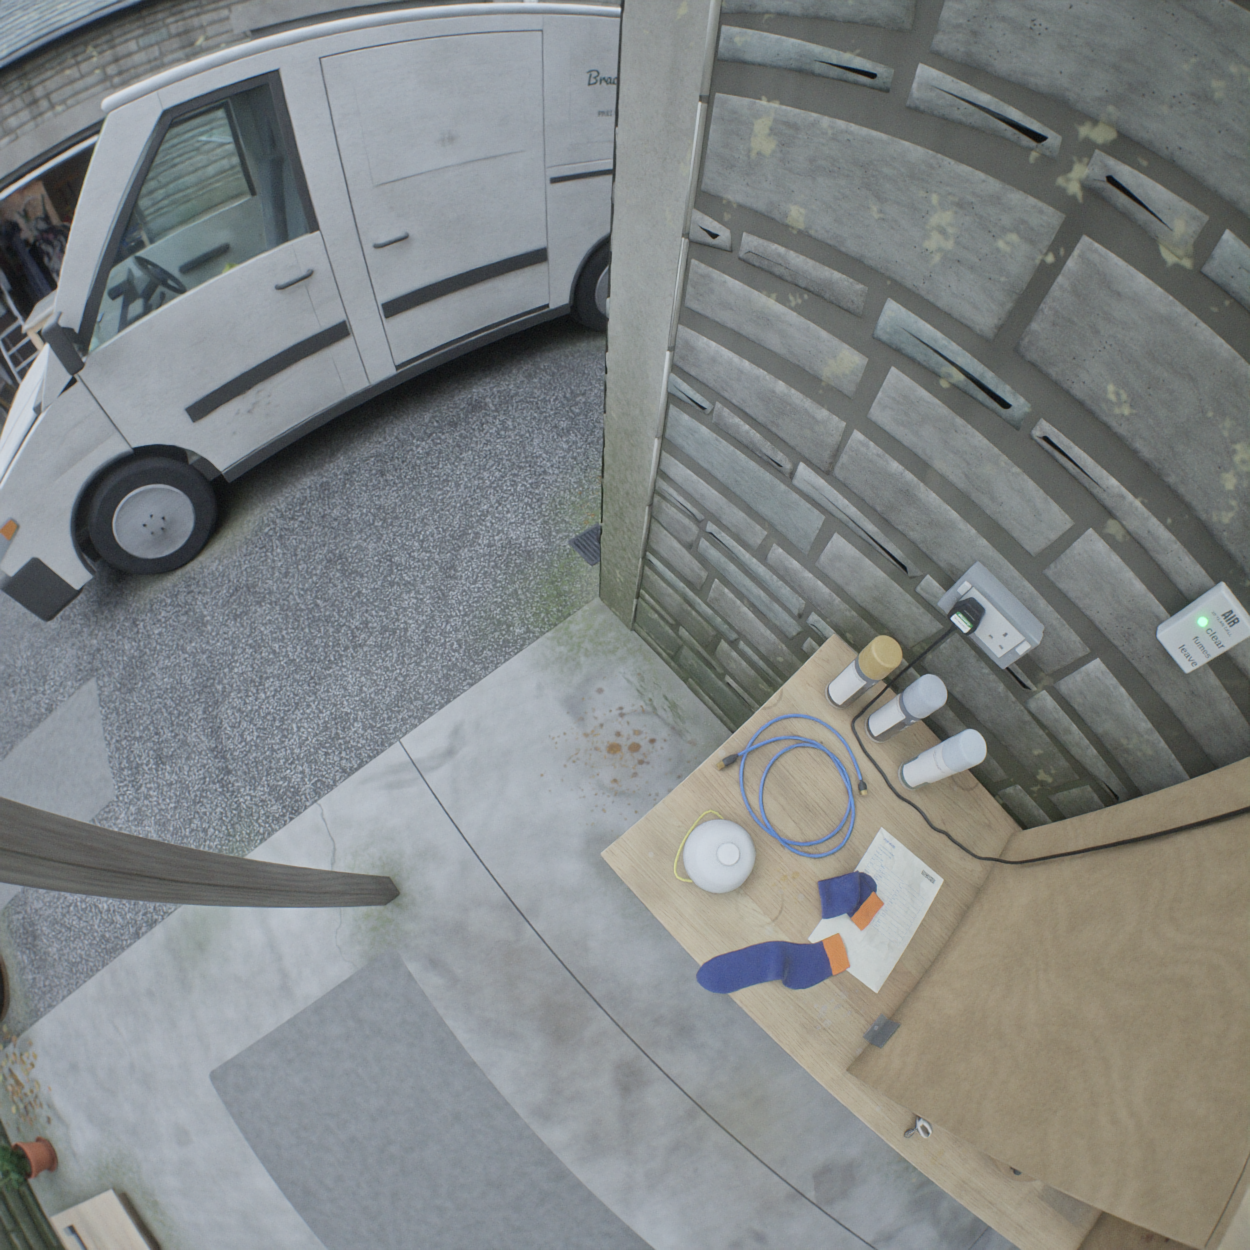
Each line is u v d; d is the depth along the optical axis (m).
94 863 0.367
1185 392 0.280
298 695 1.648
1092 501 0.437
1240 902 0.228
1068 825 0.620
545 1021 1.215
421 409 2.426
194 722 1.552
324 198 1.261
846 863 0.752
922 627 0.778
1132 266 0.262
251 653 1.712
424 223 1.604
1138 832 0.450
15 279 2.506
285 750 1.546
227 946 1.192
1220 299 0.205
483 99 1.299
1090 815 0.582
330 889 0.961
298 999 1.153
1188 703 0.411
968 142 0.306
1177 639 0.382
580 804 1.546
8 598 1.728
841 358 0.615
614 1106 1.093
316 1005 1.153
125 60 1.282
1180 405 0.291
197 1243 0.580
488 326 2.242
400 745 1.595
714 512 1.071
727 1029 1.220
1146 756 0.492
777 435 0.804
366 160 1.246
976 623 0.604
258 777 1.487
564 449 2.299
